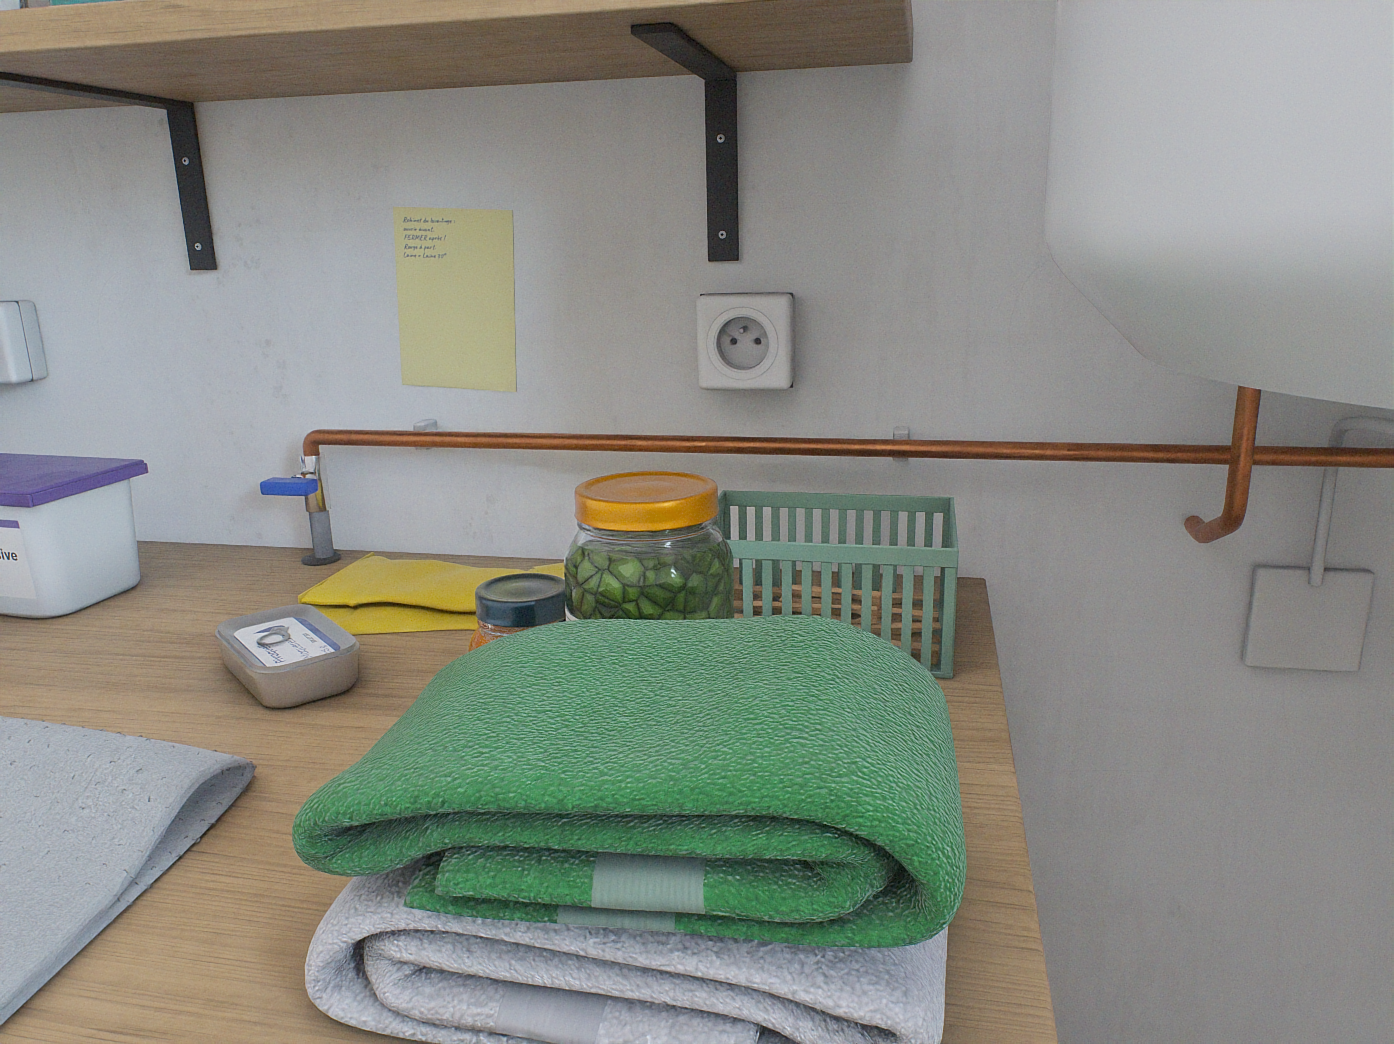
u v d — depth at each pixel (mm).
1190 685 836
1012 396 806
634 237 834
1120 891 896
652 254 834
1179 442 789
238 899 455
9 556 781
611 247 840
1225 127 350
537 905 344
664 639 453
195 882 468
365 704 641
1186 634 826
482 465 915
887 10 564
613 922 338
